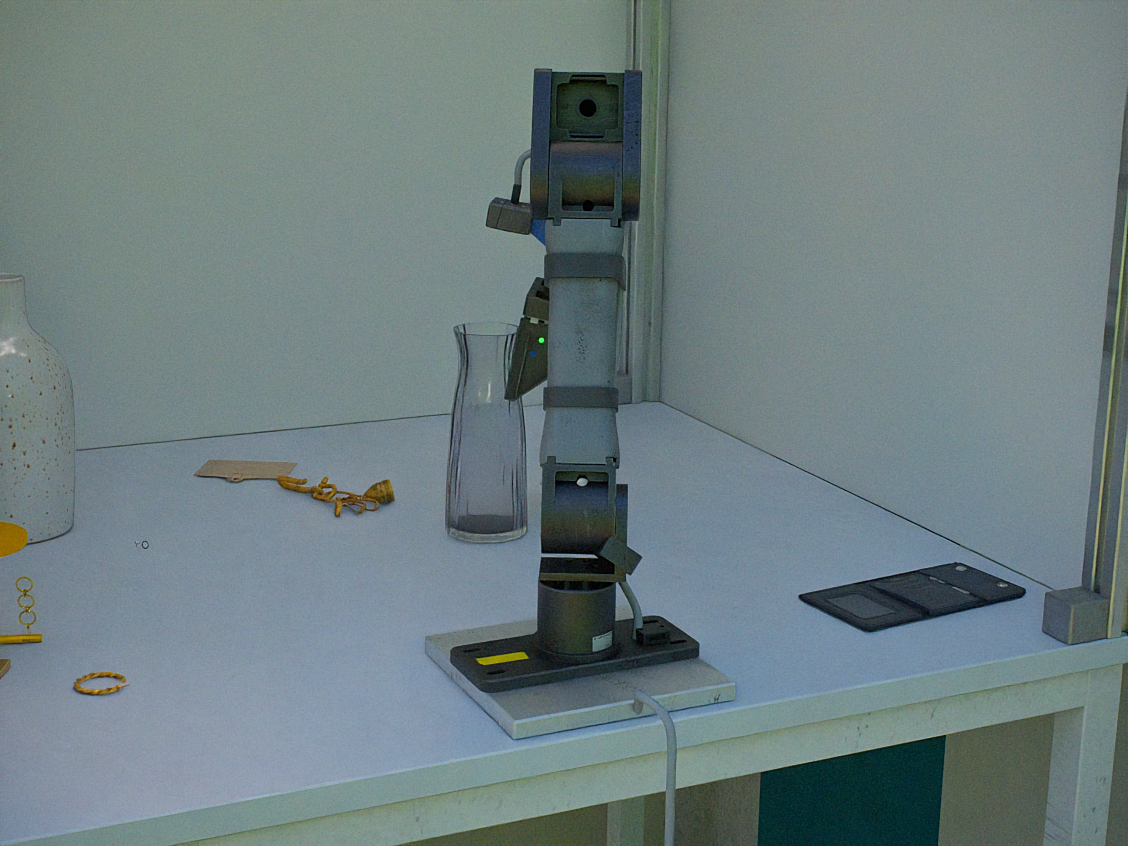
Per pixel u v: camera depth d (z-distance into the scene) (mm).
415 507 1831
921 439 1779
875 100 1796
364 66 2058
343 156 2073
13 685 1372
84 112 1938
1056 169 1560
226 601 1557
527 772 1284
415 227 2131
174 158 1991
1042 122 1571
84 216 1964
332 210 2083
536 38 2140
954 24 1670
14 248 1941
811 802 2272
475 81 2120
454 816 1279
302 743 1279
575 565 1385
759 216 2021
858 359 1867
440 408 2201
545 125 1398
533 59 2144
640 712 1325
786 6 1928
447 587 1600
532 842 2556
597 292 1382
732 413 2119
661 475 1958
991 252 1652
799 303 1961
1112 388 1467
